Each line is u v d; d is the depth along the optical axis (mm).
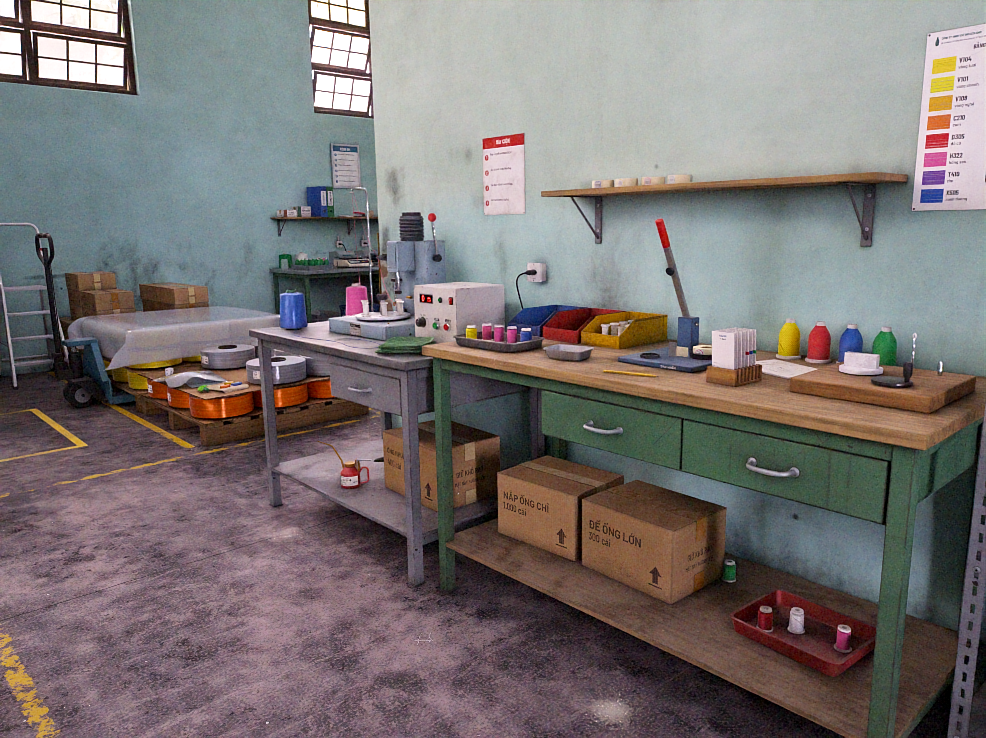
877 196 1961
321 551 2906
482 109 3000
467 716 1918
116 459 4109
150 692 2036
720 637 1925
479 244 3128
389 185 3533
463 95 3070
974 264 1821
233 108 7558
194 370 5139
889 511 1435
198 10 7208
